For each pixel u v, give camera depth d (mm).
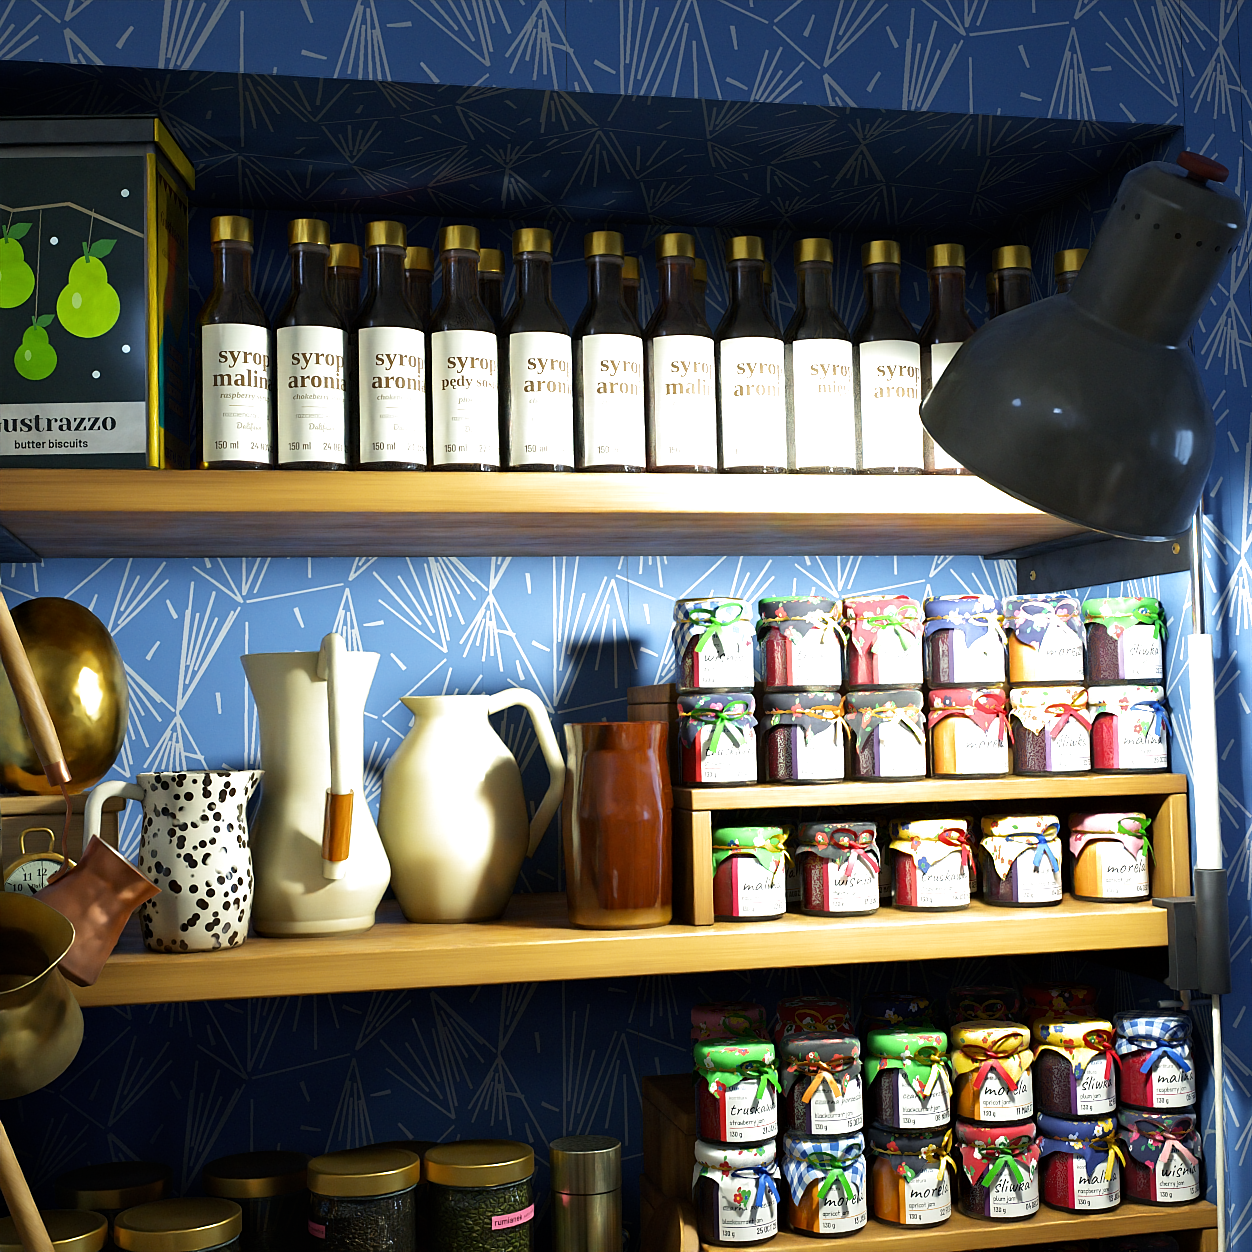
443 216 1533
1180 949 1272
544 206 1510
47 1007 1000
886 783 1282
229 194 1455
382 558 1504
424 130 1309
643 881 1234
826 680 1283
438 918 1293
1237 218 970
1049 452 985
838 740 1288
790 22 1273
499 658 1521
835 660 1292
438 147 1348
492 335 1225
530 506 1200
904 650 1298
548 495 1204
